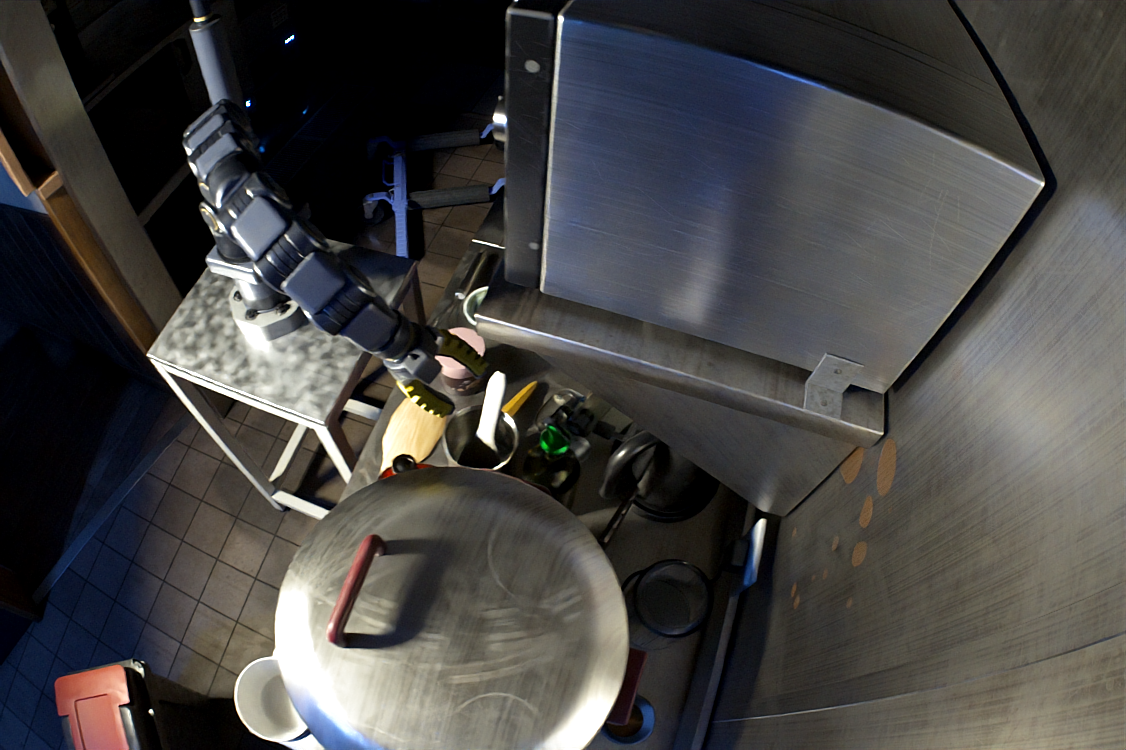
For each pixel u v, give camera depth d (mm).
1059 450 248
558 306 539
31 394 1897
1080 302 251
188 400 1176
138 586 1582
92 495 1720
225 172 465
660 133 361
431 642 532
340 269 479
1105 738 144
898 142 305
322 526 607
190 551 1666
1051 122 290
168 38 1907
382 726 489
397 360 560
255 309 1043
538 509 623
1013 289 329
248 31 2480
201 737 1260
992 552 286
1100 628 175
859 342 453
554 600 565
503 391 865
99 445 1819
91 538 1638
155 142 1489
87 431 1842
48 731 1265
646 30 306
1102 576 187
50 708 1308
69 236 1104
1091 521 206
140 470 1785
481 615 549
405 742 484
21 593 1445
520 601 560
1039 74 303
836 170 338
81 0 1788
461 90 2954
